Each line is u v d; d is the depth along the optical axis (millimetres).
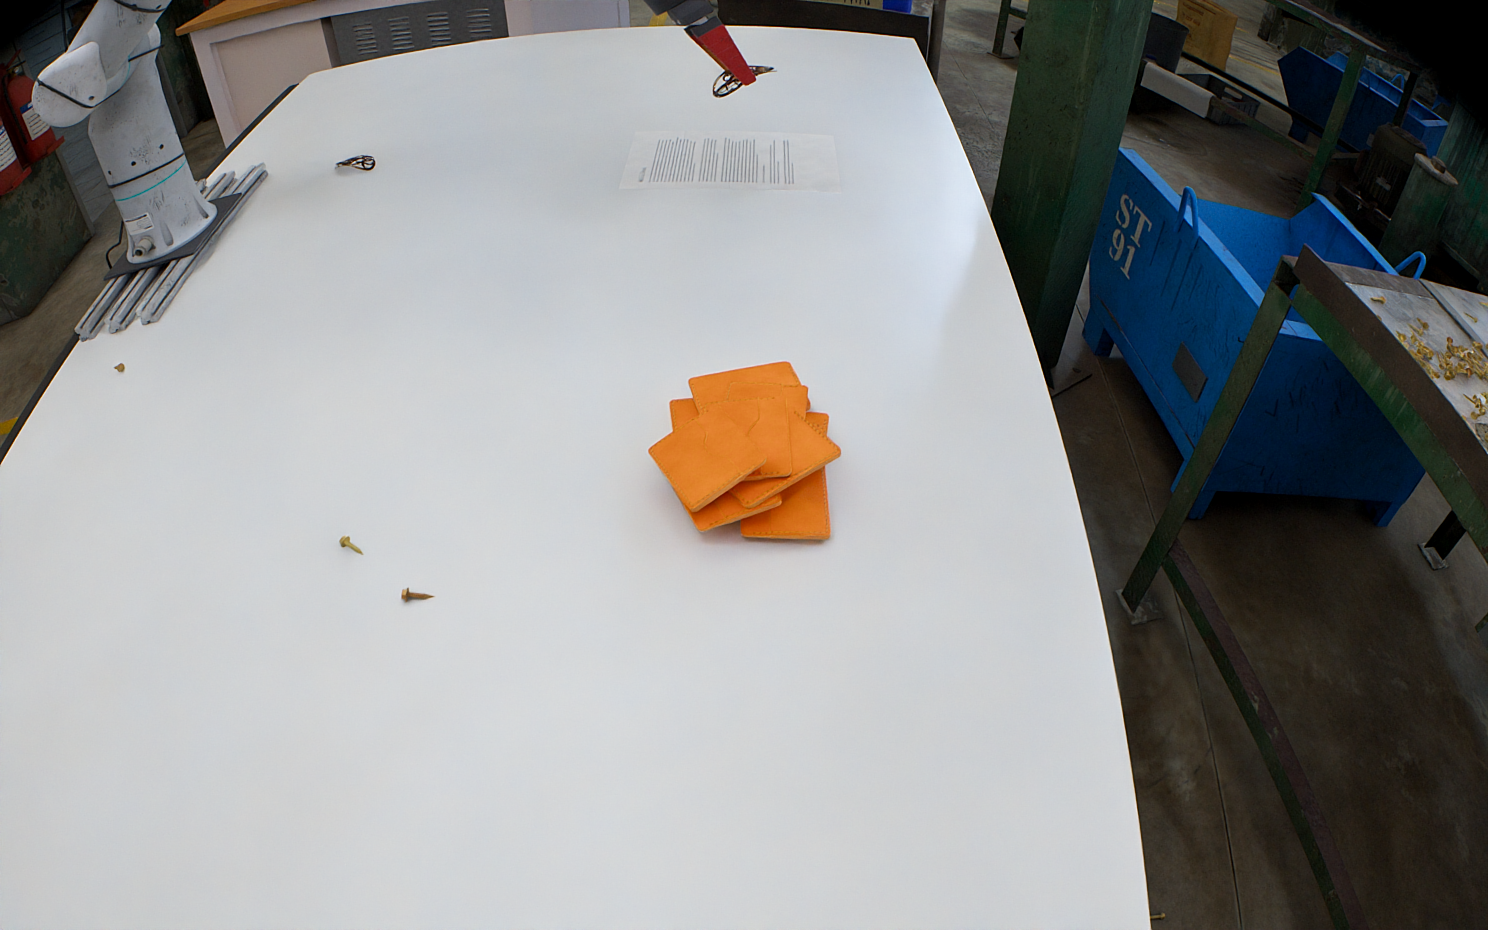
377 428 880
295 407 904
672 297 955
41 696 762
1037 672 748
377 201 1100
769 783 710
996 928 662
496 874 684
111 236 2581
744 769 715
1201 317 1531
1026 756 717
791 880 680
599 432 863
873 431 860
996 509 820
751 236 1012
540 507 824
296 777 719
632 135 1152
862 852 687
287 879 684
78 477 889
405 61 1400
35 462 912
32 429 943
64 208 2369
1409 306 934
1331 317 909
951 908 669
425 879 683
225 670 763
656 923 668
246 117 1977
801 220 1030
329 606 787
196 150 2869
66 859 692
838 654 755
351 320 967
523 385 896
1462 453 777
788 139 1139
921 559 795
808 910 670
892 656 754
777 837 693
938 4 2106
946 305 952
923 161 1117
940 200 1063
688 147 1127
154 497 861
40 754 735
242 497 850
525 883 681
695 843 692
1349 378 1386
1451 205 1973
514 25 1629
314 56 1762
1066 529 811
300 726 738
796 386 832
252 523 834
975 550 799
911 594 779
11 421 2114
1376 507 1815
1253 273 1908
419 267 1008
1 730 748
